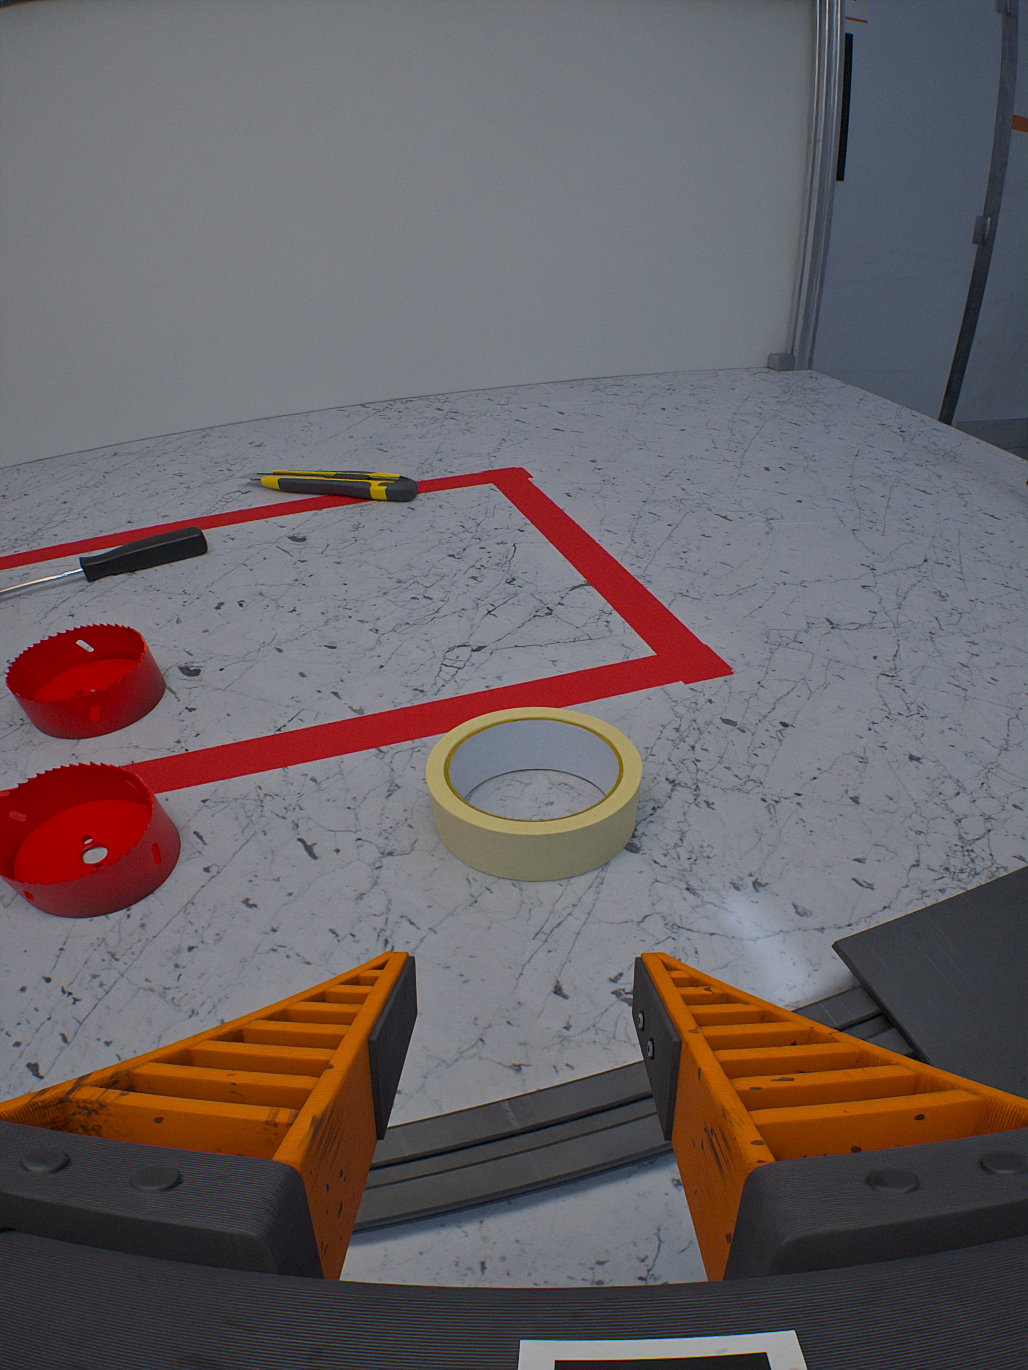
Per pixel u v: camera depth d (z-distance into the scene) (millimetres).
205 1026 317
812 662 527
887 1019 283
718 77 778
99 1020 316
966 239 1847
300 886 384
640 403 984
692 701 497
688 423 918
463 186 825
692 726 478
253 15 588
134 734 480
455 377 1021
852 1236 51
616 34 707
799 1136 72
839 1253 51
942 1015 270
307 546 677
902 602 587
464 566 640
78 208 704
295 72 659
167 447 911
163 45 586
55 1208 51
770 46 752
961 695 495
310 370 951
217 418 958
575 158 831
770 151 878
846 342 2018
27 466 897
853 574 622
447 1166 240
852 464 816
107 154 667
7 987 327
